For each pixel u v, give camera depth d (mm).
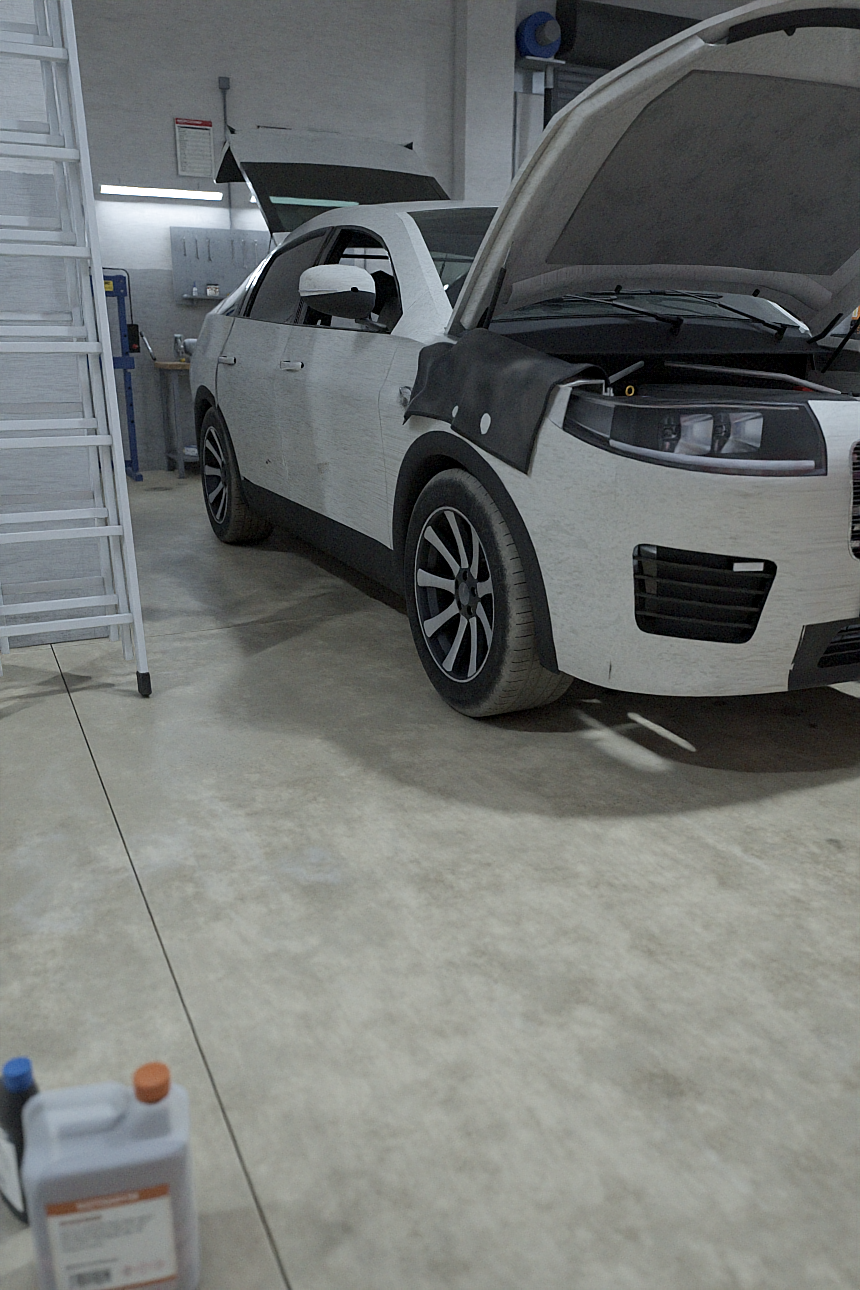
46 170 3308
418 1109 1502
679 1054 1620
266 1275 1235
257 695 3224
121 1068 1583
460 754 2777
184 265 8147
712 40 2363
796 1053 1623
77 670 3455
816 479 2280
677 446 2384
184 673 3430
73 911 2012
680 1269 1246
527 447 2478
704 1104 1515
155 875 2148
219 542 5598
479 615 2938
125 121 7713
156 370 8321
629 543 2350
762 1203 1342
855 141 2868
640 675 2474
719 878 2147
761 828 2367
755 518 2284
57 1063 1593
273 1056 1611
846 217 3179
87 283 3054
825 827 2374
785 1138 1451
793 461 2280
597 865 2198
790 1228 1304
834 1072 1582
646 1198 1349
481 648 2957
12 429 3023
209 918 1991
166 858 2218
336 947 1898
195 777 2624
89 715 3048
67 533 3053
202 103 7908
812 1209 1333
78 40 7432
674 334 3416
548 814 2431
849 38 2500
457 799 2507
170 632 3901
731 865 2201
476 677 2907
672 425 2390
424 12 8440
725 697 3227
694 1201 1344
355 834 2329
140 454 8455
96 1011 1716
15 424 3025
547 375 2435
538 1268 1247
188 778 2618
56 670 3454
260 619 4086
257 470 4832
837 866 2199
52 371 3485
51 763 2706
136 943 1908
